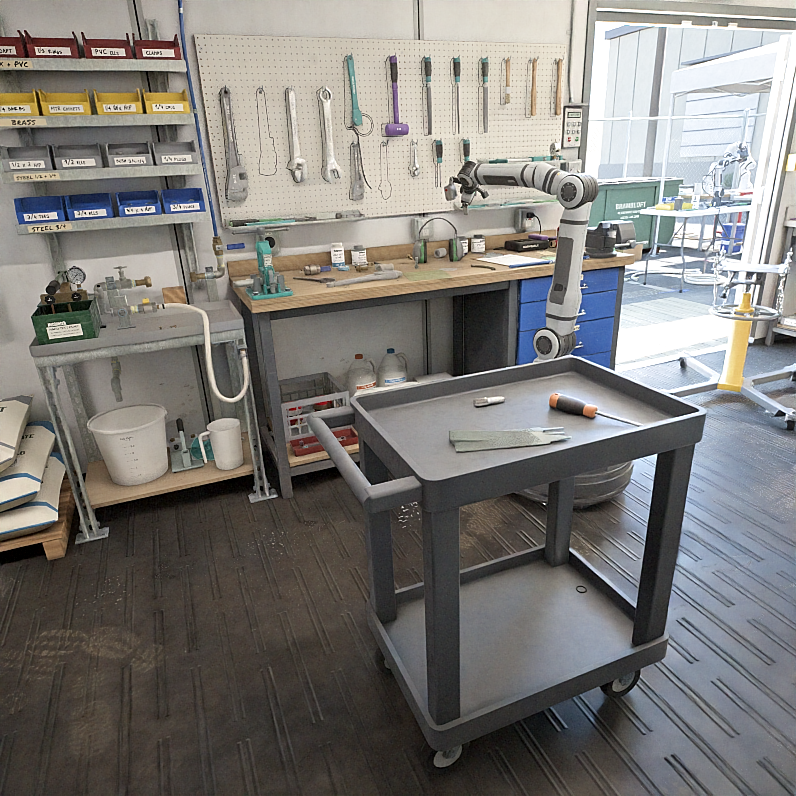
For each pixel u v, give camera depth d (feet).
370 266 9.369
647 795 4.373
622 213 26.186
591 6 9.791
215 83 8.089
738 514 7.670
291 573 6.964
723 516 7.643
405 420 4.532
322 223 9.359
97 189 8.057
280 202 8.932
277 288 7.413
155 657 5.845
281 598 6.565
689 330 15.595
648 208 19.998
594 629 5.138
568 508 5.718
